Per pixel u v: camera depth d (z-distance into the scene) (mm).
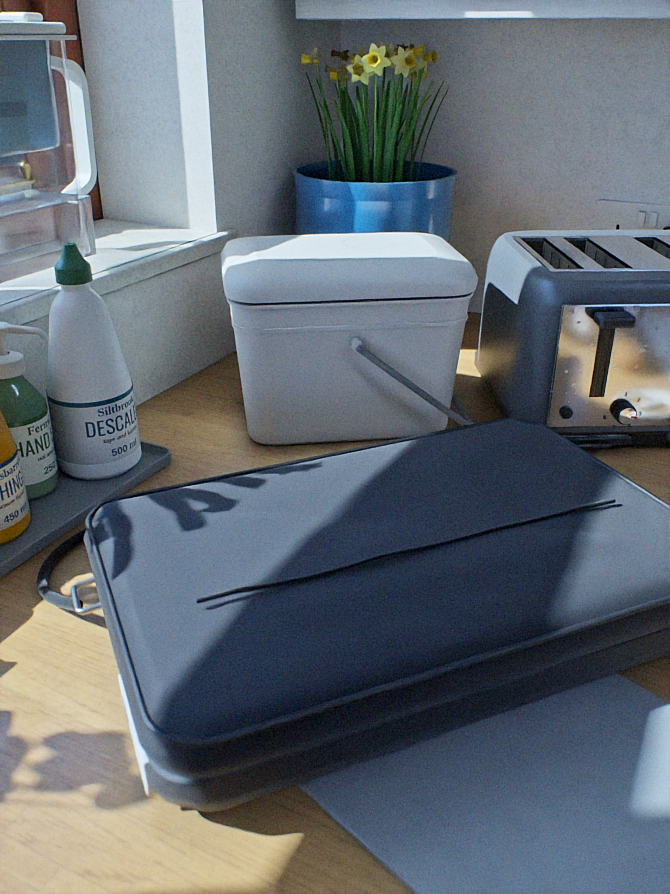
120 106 1051
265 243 888
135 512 625
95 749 511
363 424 885
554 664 513
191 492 658
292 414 866
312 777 467
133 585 542
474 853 442
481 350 1031
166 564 561
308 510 622
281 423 870
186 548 579
